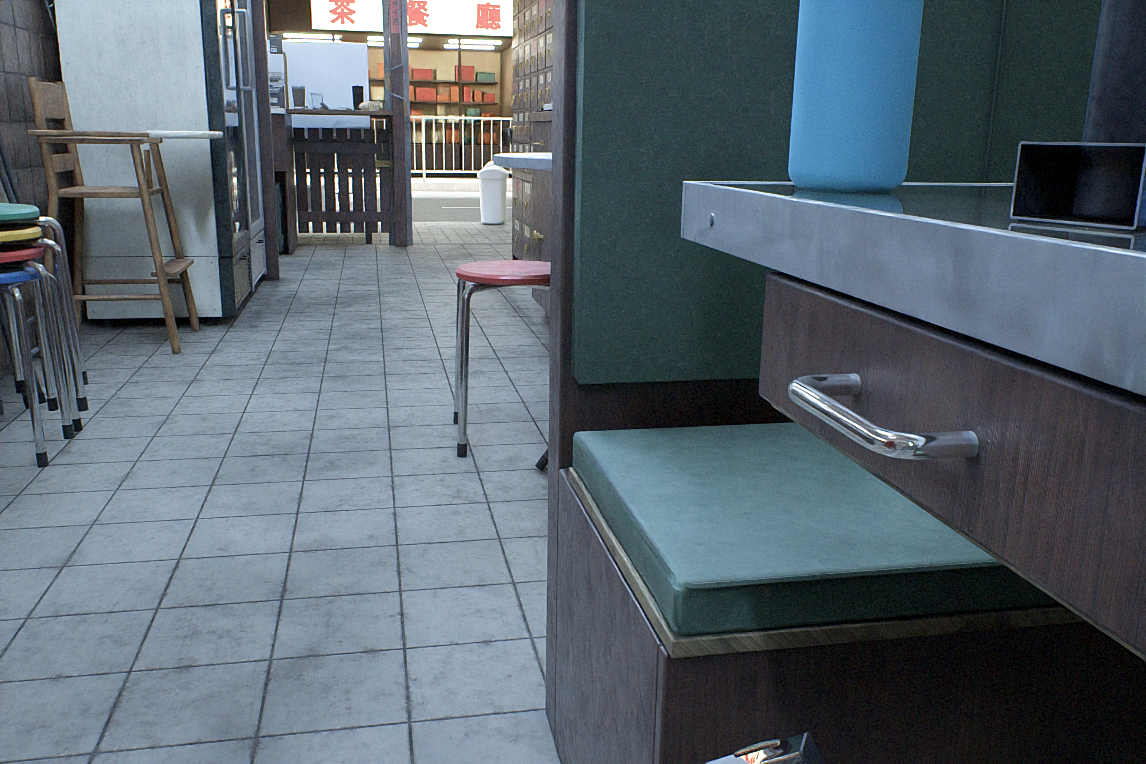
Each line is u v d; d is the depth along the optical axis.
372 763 1.250
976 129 1.150
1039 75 1.150
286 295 4.746
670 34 1.058
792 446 1.085
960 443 0.358
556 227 1.161
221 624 1.594
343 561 1.833
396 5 6.421
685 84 1.073
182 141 3.781
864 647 0.807
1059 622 0.825
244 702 1.379
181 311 3.933
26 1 3.447
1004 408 0.344
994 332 0.341
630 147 1.079
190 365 3.321
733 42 1.072
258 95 4.979
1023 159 0.389
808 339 0.497
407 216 6.904
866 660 0.810
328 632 1.574
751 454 1.056
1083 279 0.298
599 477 1.005
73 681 1.424
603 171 1.080
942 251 0.371
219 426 2.649
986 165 1.158
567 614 1.172
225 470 2.310
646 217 1.101
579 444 1.100
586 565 1.054
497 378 3.215
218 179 3.842
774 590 0.767
